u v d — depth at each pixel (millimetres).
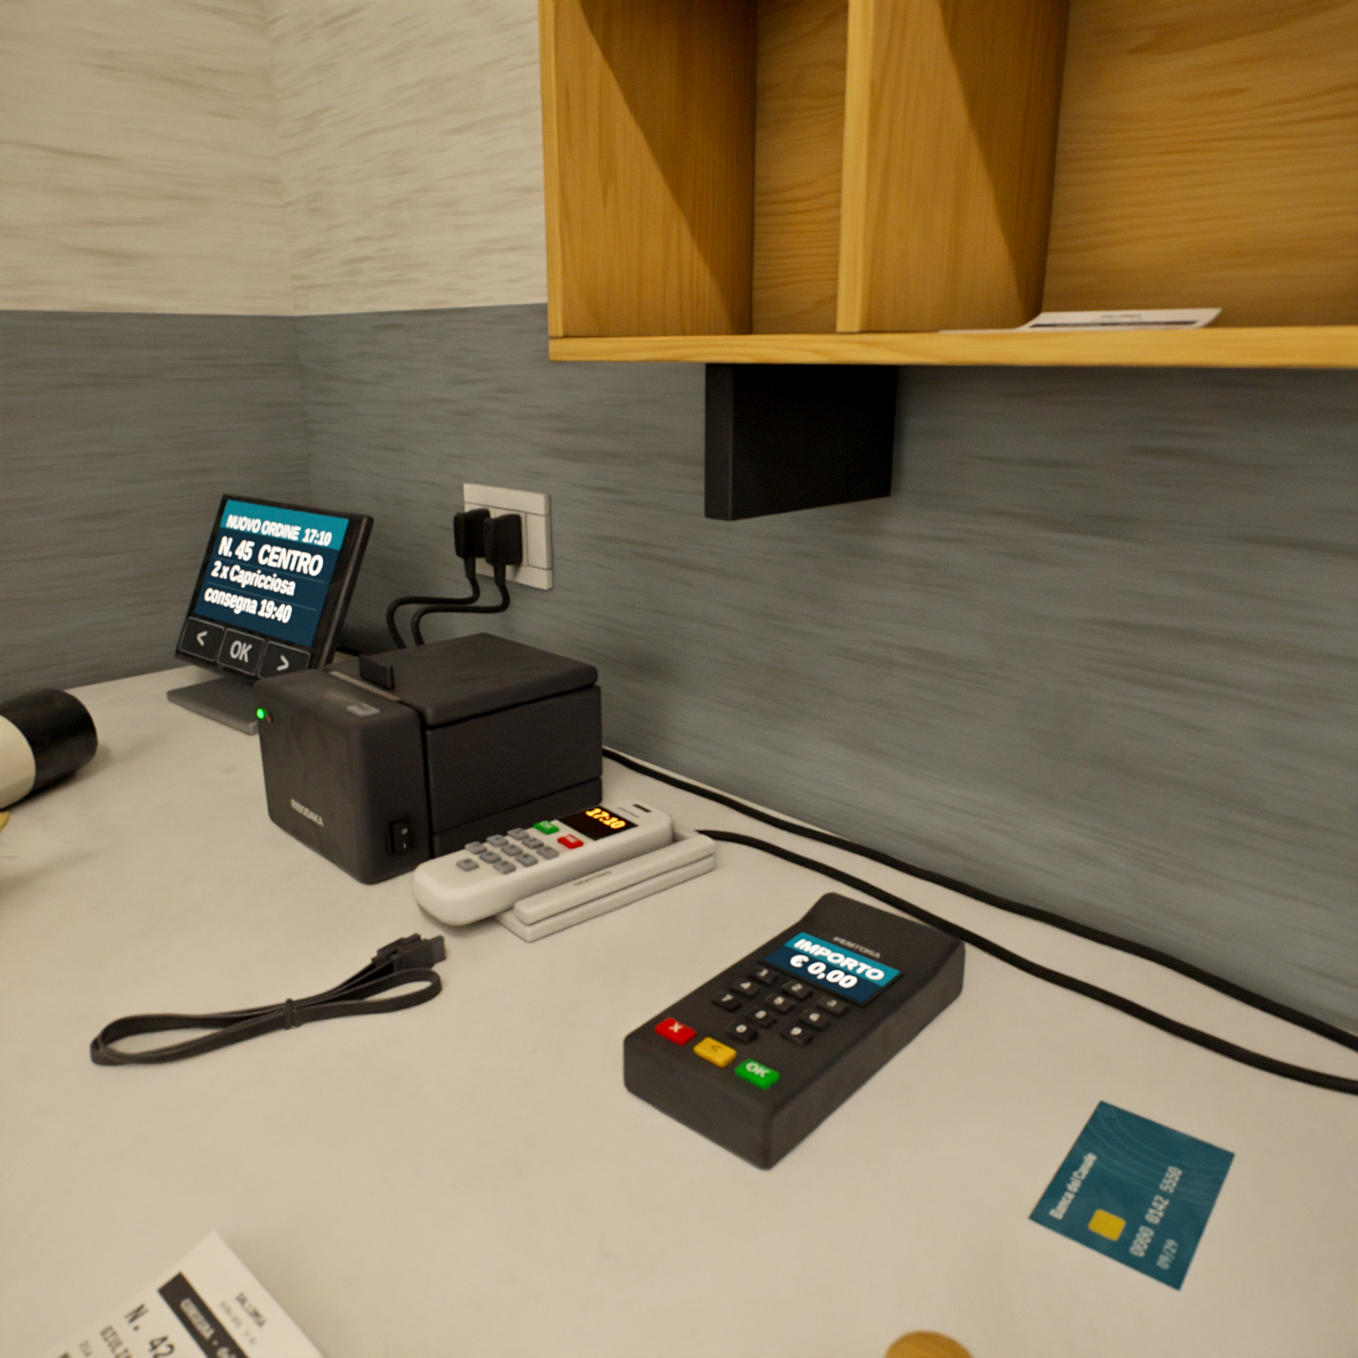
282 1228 406
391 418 1058
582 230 582
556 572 918
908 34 435
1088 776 605
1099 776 601
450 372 970
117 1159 441
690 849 666
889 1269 388
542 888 621
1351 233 450
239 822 757
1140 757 581
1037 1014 536
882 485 636
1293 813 531
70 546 1053
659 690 853
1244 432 512
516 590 965
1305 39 448
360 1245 399
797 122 633
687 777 850
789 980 511
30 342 995
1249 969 562
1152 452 545
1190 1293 377
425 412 1013
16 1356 355
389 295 1016
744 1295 377
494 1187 426
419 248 966
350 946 599
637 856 664
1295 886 537
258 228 1113
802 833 730
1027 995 552
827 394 584
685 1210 414
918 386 633
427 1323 366
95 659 1090
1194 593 544
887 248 454
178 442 1102
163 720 967
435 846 690
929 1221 409
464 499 980
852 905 569
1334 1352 355
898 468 654
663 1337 361
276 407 1164
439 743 674
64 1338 361
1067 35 515
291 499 1197
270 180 1112
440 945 578
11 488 1008
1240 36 464
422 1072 494
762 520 740
